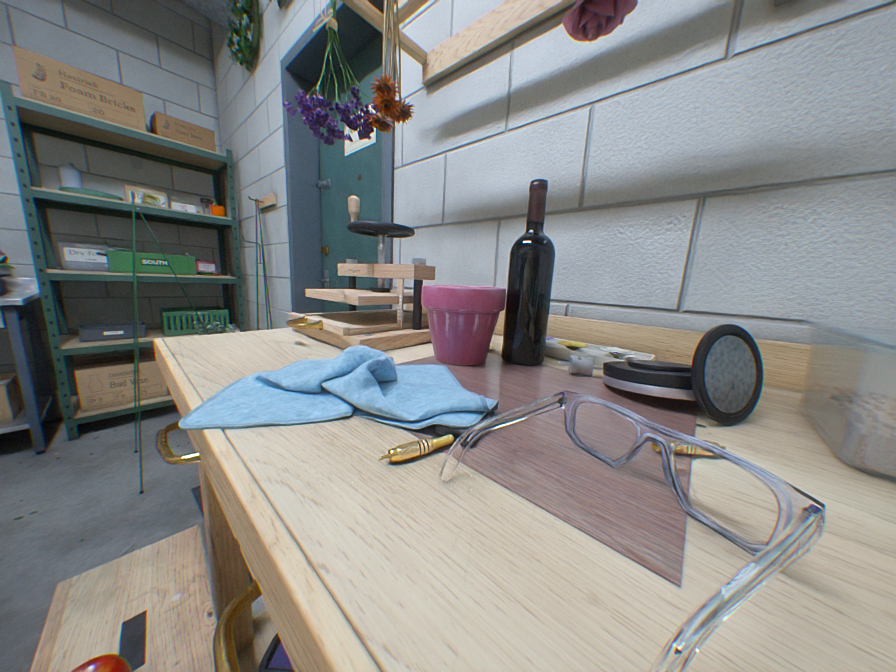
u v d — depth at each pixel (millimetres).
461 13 764
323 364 381
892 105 368
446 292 431
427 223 920
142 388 1943
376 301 560
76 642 416
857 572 149
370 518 167
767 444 274
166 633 432
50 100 1518
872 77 375
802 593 137
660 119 519
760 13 431
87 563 1016
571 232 637
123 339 1858
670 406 350
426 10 839
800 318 435
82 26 1779
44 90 1500
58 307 1869
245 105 1880
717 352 305
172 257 1947
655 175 531
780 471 233
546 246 456
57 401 1926
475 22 715
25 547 1061
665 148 518
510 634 115
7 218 1690
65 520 1180
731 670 108
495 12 679
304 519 164
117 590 485
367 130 607
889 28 364
